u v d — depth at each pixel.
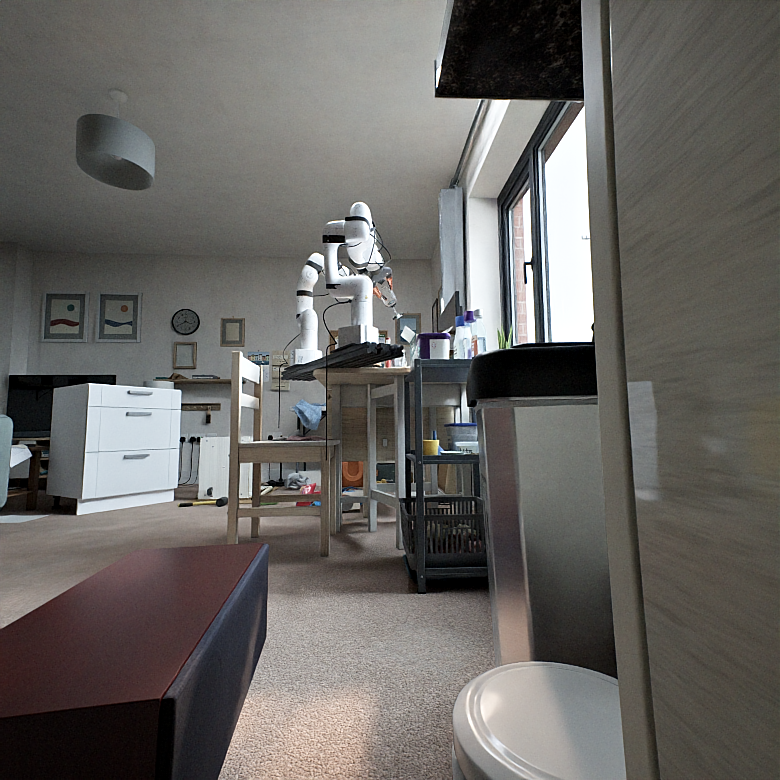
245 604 0.805
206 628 0.615
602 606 0.649
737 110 0.124
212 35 2.130
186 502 3.169
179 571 0.869
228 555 0.973
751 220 0.119
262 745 0.711
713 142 0.132
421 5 1.989
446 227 3.068
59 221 3.938
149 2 1.981
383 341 4.679
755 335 0.117
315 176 3.248
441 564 1.380
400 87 2.436
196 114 2.633
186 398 4.505
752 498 0.119
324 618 1.172
